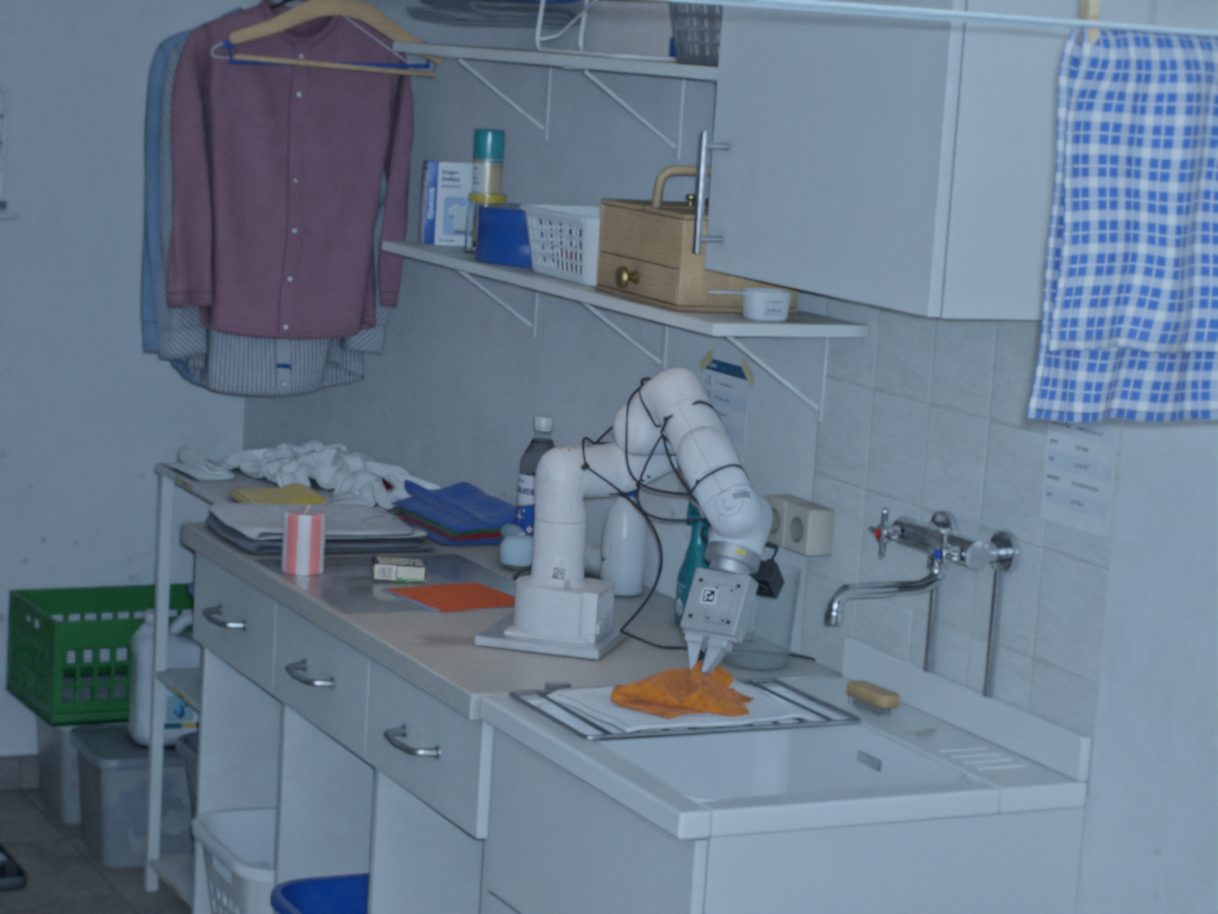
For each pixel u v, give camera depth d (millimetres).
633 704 3782
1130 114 2547
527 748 3800
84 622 6080
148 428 6480
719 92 3866
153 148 5424
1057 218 2558
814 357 4231
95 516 6458
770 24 3738
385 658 4165
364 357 5884
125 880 5858
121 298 6400
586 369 4934
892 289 3474
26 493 6376
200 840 4977
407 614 4375
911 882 3523
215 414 6547
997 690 3806
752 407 4403
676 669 3863
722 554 3864
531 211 4574
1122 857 3558
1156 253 2572
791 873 3440
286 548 4627
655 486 4703
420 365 5611
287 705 4623
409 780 4152
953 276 3407
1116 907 3570
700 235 3843
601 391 4881
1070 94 2536
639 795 3447
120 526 6489
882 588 3713
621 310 4233
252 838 5135
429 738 4081
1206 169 2598
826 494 4205
